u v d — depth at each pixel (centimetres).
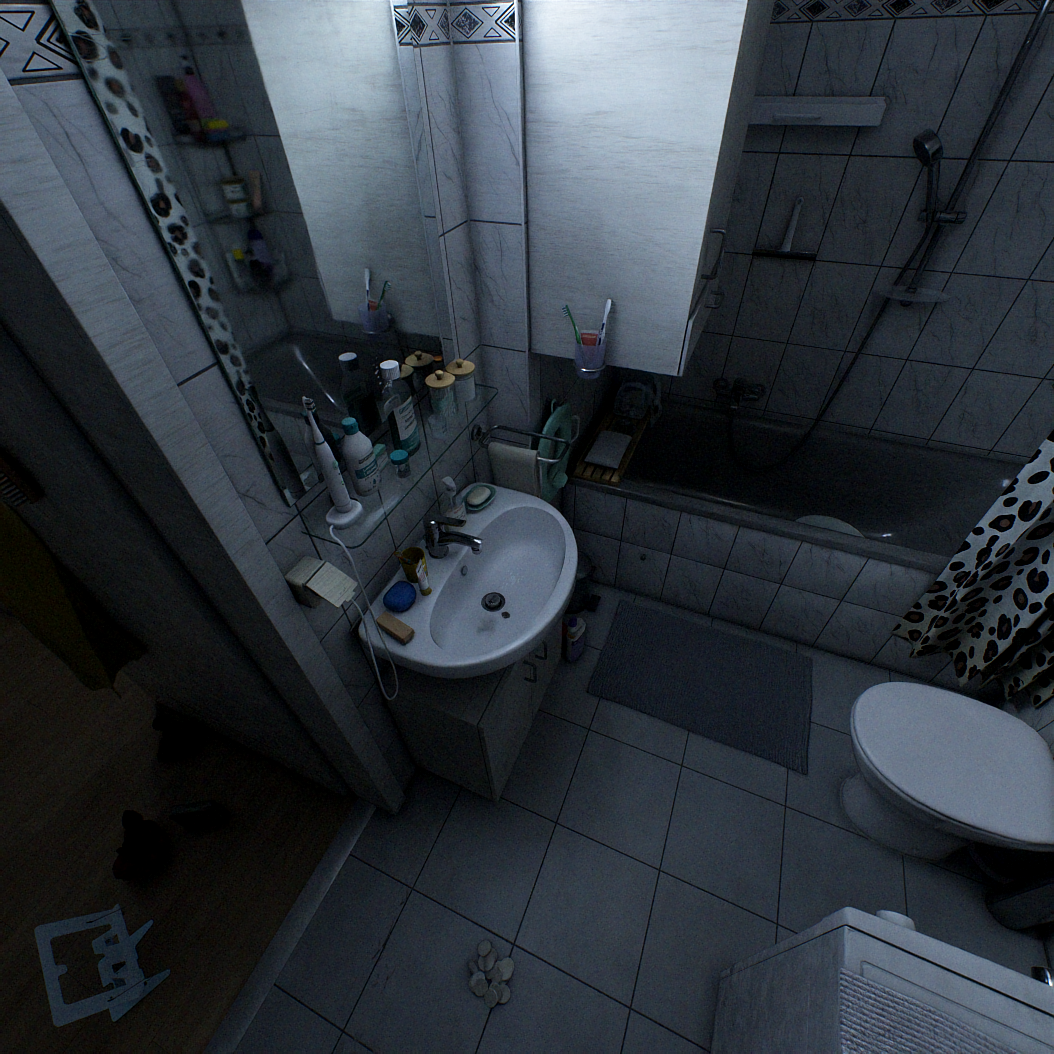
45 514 98.0
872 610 184.9
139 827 159.7
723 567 199.7
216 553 81.9
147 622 122.0
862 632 193.4
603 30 91.3
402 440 106.4
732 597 208.3
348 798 173.1
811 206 171.9
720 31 85.6
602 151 103.1
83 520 91.4
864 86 149.4
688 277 112.0
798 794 169.6
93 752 187.0
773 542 182.6
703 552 198.7
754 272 191.0
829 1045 73.2
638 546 210.5
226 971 142.1
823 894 150.2
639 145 100.1
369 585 122.1
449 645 129.8
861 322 187.9
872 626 189.7
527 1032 131.7
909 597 175.2
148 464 70.6
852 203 167.3
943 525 207.5
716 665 203.4
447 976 139.9
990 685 185.9
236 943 146.4
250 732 163.0
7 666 214.1
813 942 87.3
